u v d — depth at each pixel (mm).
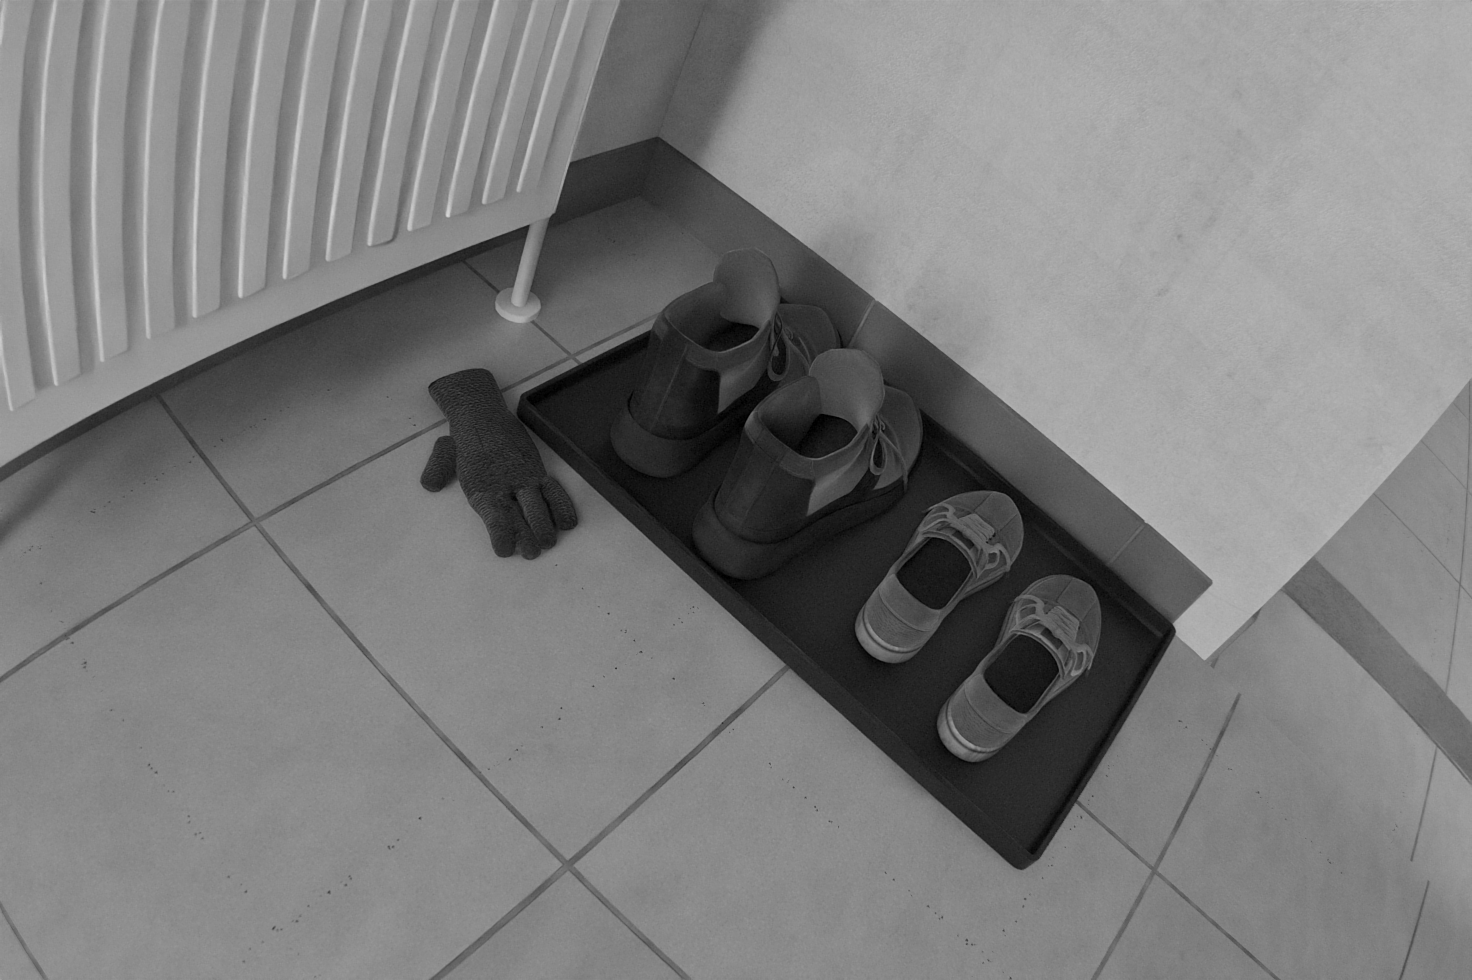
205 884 538
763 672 783
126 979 476
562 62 664
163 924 510
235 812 574
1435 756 1012
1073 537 976
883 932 676
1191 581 932
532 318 941
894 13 861
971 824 747
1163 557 940
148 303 516
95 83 383
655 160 1094
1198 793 852
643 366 814
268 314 615
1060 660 777
